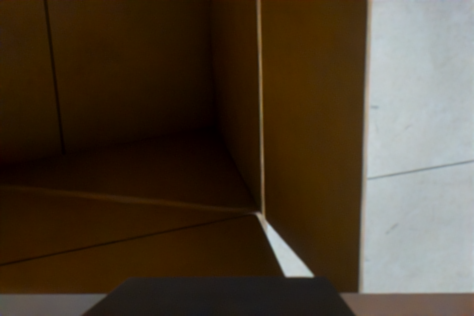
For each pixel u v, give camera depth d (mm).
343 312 51
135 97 643
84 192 620
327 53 486
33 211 611
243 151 609
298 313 51
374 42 1723
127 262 574
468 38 1754
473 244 1952
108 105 642
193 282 67
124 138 654
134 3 615
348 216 506
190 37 632
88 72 629
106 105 641
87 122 644
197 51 637
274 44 530
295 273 1904
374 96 1769
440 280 1976
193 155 640
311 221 542
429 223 1911
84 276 569
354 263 513
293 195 553
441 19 1728
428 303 68
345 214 508
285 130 543
